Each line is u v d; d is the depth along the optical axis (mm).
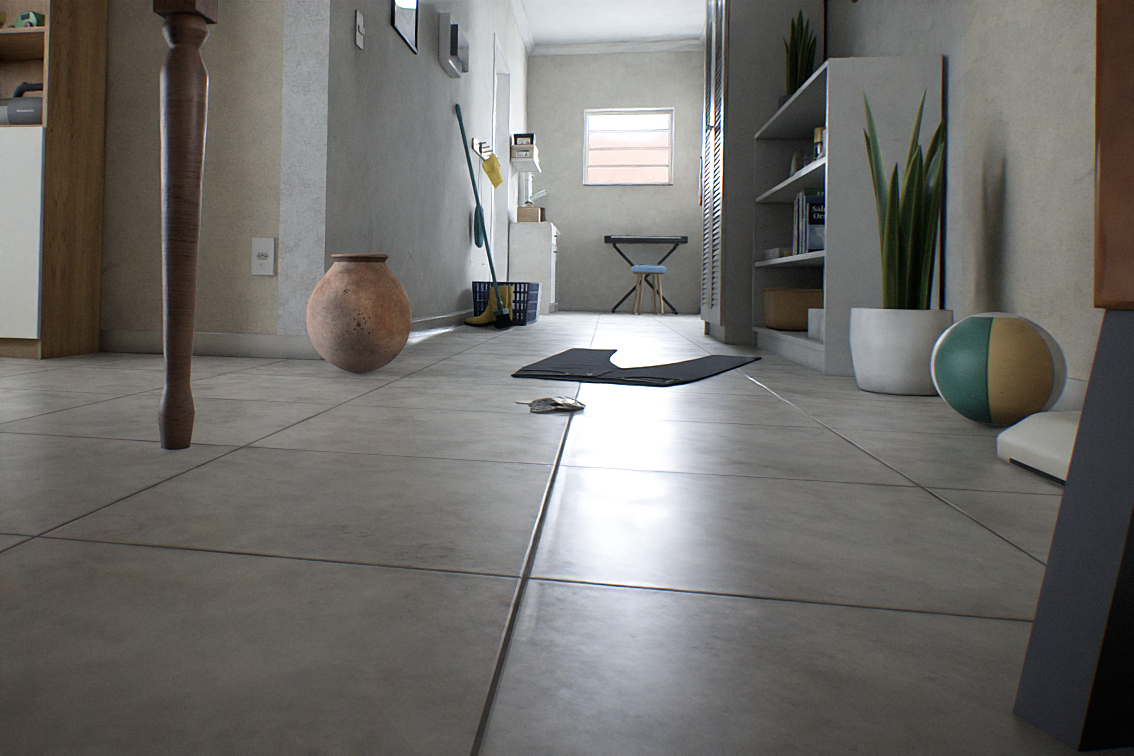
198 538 781
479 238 5333
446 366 2489
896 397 1953
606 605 635
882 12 2977
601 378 2178
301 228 2632
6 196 2463
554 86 8822
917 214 2016
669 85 8599
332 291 2163
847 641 578
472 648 555
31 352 2492
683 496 976
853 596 664
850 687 511
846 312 2419
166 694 486
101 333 2749
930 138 2384
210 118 2697
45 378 1999
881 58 2413
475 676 516
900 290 2044
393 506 907
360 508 896
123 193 2751
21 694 482
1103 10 497
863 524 873
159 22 2737
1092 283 1660
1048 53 1842
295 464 1108
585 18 7896
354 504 912
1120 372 477
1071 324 1732
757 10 3769
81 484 978
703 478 1072
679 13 7701
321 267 2617
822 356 2531
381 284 2180
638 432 1407
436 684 504
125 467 1070
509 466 1121
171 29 1187
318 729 451
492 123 6293
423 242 4017
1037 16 1892
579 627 593
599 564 729
